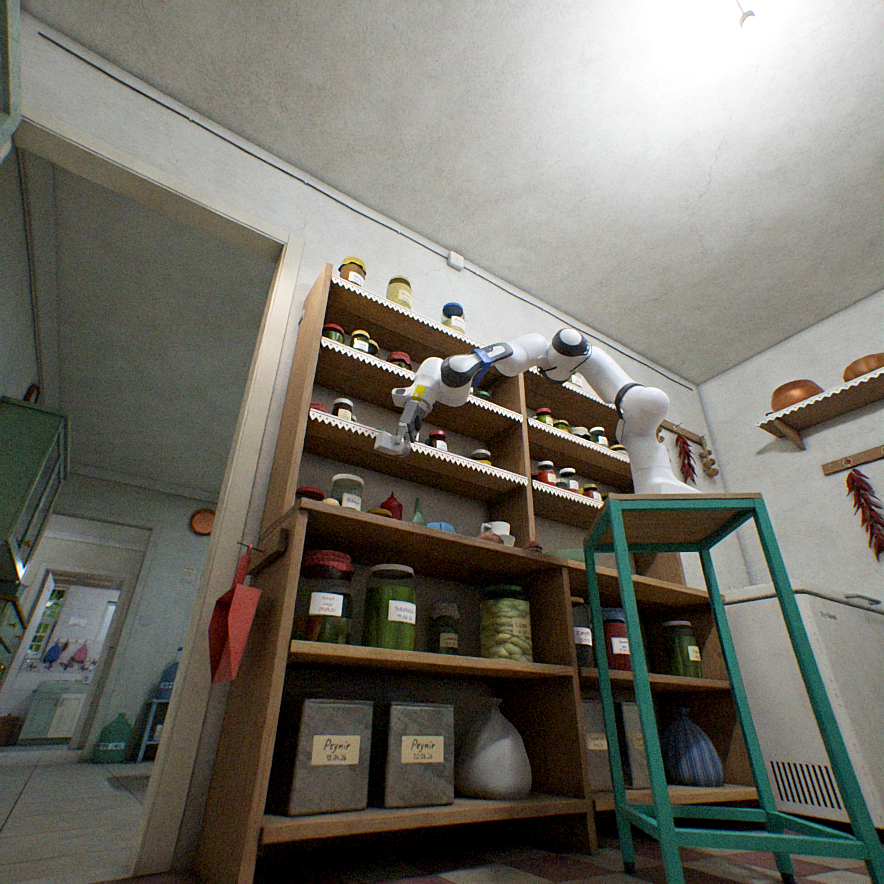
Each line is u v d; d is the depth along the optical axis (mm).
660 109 2126
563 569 1728
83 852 1377
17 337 2914
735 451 3436
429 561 1696
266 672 1147
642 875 1202
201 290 3041
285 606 1180
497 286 2877
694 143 2246
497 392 2371
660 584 1964
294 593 1204
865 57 1984
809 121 2173
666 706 2231
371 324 2065
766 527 1230
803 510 2993
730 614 2226
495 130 2204
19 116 1687
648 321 3223
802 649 1099
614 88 2058
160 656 4905
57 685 7990
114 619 6942
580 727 1505
